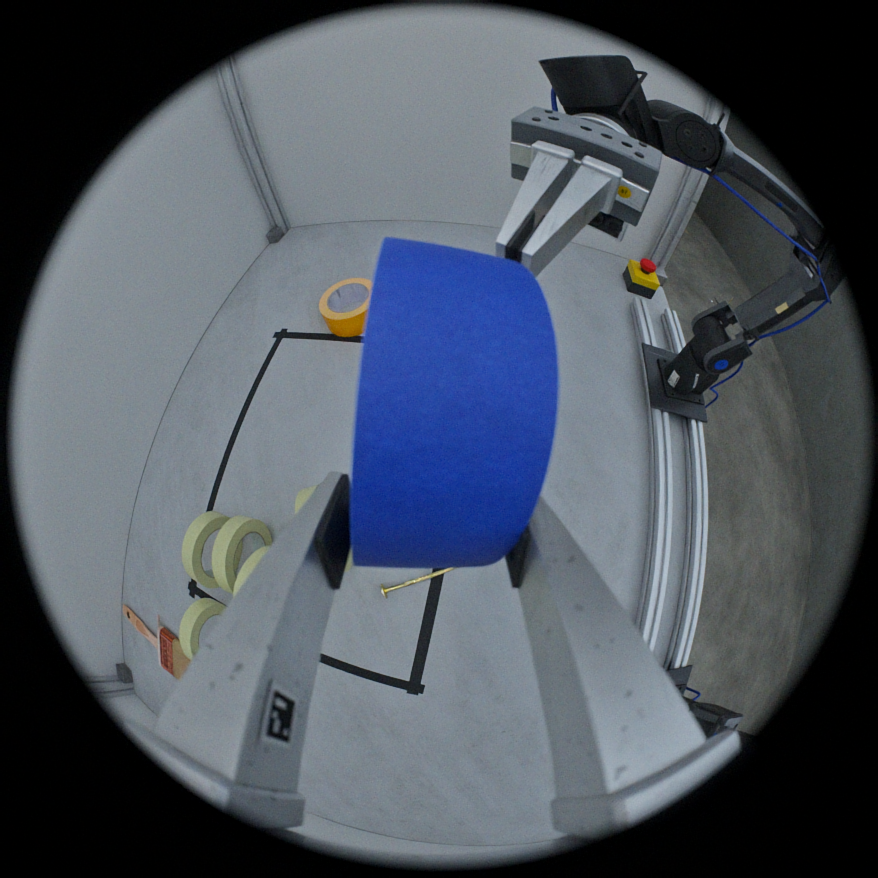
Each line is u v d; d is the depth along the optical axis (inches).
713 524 40.27
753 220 50.34
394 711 12.58
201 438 19.16
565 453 17.92
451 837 7.21
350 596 15.28
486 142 18.00
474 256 3.06
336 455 18.35
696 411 17.11
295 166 21.11
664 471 16.16
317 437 18.83
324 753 10.97
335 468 18.05
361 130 17.66
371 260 25.13
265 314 23.39
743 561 36.58
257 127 15.42
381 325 2.32
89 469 12.09
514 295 2.74
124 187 7.41
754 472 42.88
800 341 43.32
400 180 23.05
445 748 11.45
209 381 21.09
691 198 14.84
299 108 14.39
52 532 7.35
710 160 4.13
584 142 4.54
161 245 14.48
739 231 61.50
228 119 12.47
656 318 22.06
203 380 21.19
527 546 3.00
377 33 7.26
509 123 15.71
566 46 6.66
